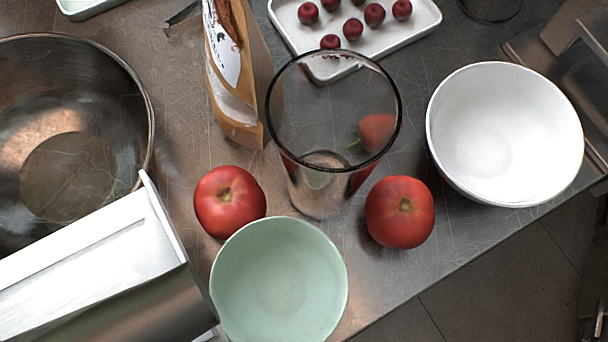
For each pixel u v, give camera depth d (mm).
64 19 529
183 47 523
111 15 533
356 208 470
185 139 488
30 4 534
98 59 437
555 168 452
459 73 455
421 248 459
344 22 537
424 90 516
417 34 520
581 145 434
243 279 427
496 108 489
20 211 454
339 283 406
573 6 470
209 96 504
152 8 538
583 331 1185
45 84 469
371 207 423
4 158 467
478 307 1326
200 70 514
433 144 464
